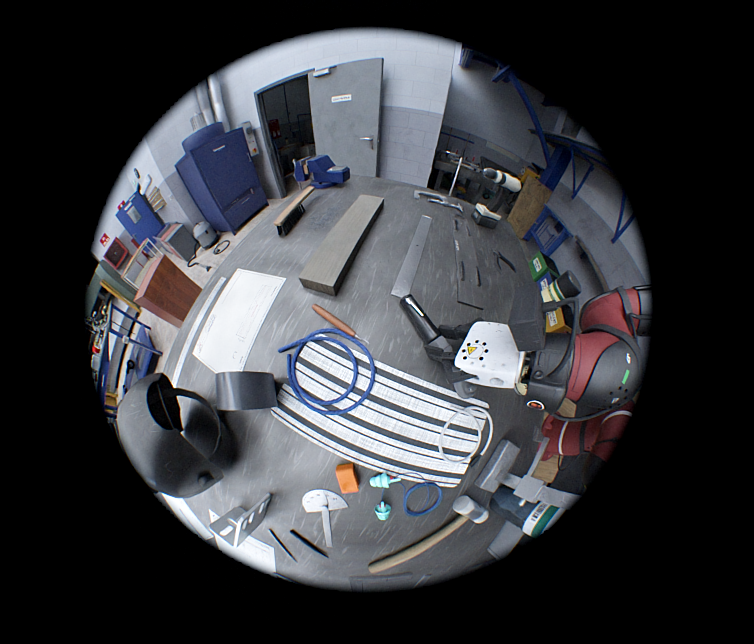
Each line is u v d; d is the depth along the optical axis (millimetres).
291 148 2210
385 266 414
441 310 361
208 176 994
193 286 1179
